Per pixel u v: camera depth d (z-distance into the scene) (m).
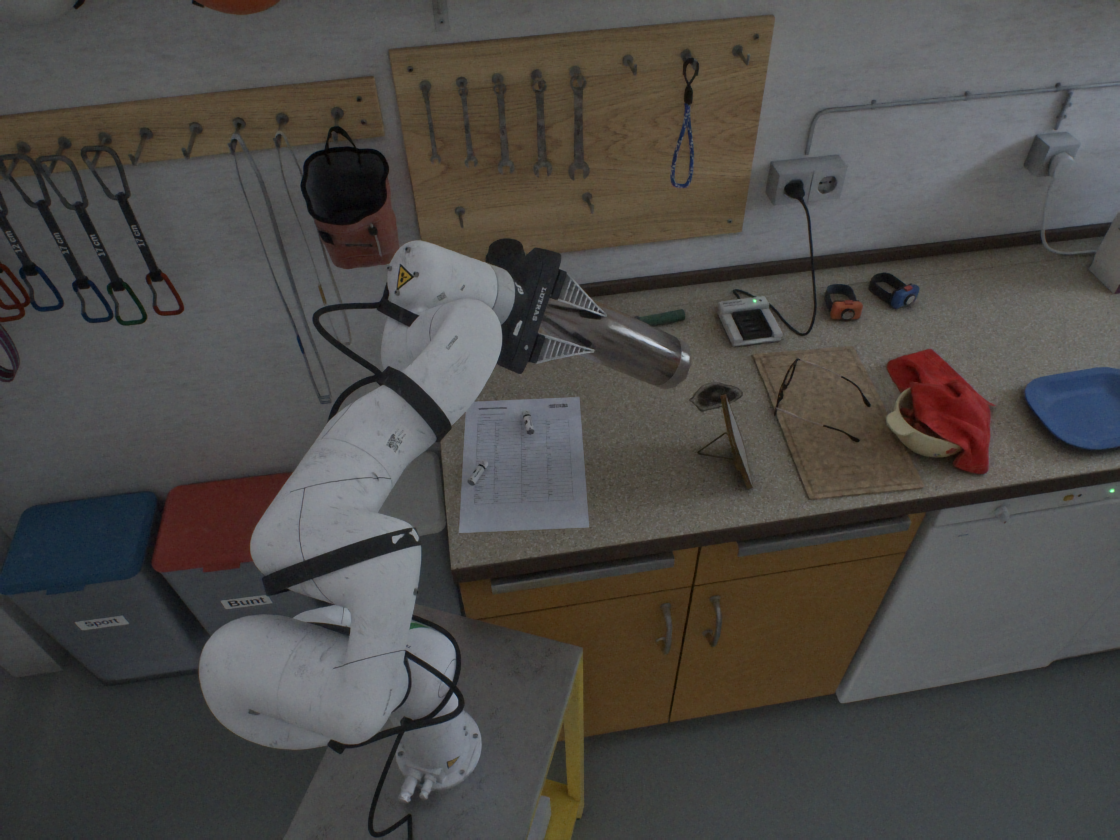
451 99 1.365
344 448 0.733
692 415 1.481
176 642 2.003
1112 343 1.582
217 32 1.245
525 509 1.346
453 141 1.419
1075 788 1.877
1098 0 1.430
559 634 1.522
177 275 1.540
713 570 1.443
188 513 1.864
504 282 0.927
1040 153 1.611
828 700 2.042
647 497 1.357
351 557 0.657
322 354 1.735
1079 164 1.686
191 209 1.448
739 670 1.763
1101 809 1.844
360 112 1.356
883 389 1.513
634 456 1.418
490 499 1.362
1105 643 2.045
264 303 1.618
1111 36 1.485
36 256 1.464
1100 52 1.505
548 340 1.038
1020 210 1.751
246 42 1.262
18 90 1.256
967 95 1.519
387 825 1.132
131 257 1.497
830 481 1.364
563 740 1.992
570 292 1.036
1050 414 1.454
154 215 1.445
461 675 1.281
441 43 1.311
